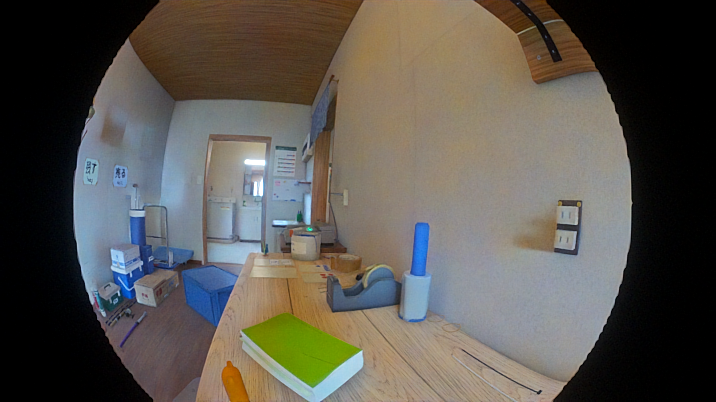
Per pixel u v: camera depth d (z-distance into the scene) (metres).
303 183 2.650
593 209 0.182
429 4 0.520
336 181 1.528
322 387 0.225
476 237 0.422
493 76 0.359
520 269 0.310
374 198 0.927
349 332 0.418
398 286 0.558
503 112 0.350
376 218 0.899
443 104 0.525
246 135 2.956
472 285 0.416
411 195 0.669
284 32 1.525
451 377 0.261
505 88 0.335
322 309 0.518
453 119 0.493
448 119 0.510
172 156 2.583
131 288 1.269
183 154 2.646
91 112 0.482
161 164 2.472
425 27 0.563
